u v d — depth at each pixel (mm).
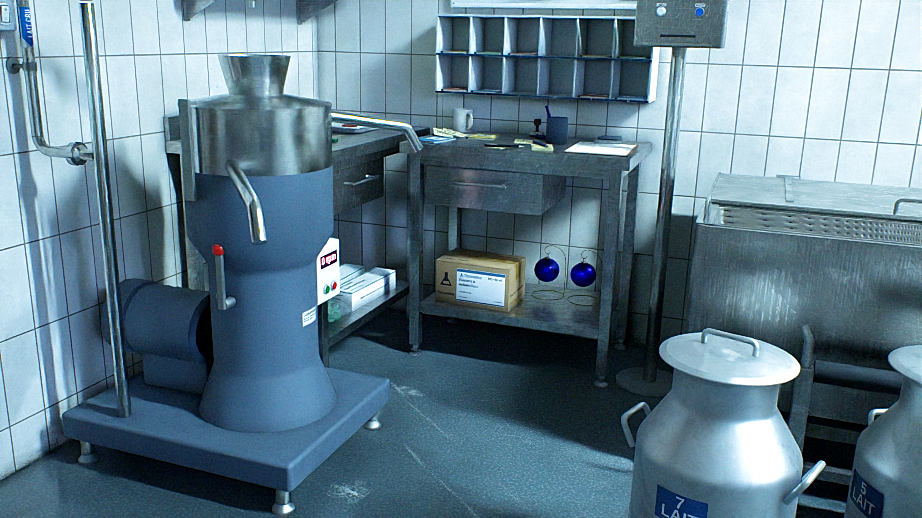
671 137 2734
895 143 2839
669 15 2592
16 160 2189
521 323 3000
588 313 3063
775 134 2971
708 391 1607
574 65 3006
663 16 2599
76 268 2427
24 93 2189
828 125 2901
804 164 2960
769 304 2139
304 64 3472
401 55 3421
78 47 2340
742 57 2949
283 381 2251
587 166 2741
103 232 2148
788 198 2480
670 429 1661
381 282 3199
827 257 2060
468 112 3259
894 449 1636
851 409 2128
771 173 3008
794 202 2454
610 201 2771
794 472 1615
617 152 2793
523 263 3160
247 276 2156
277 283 2179
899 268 2007
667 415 1686
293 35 3368
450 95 3385
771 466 1588
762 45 2916
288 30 3330
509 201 2922
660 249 2837
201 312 2355
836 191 2652
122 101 2523
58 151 2141
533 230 3396
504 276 3019
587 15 3110
